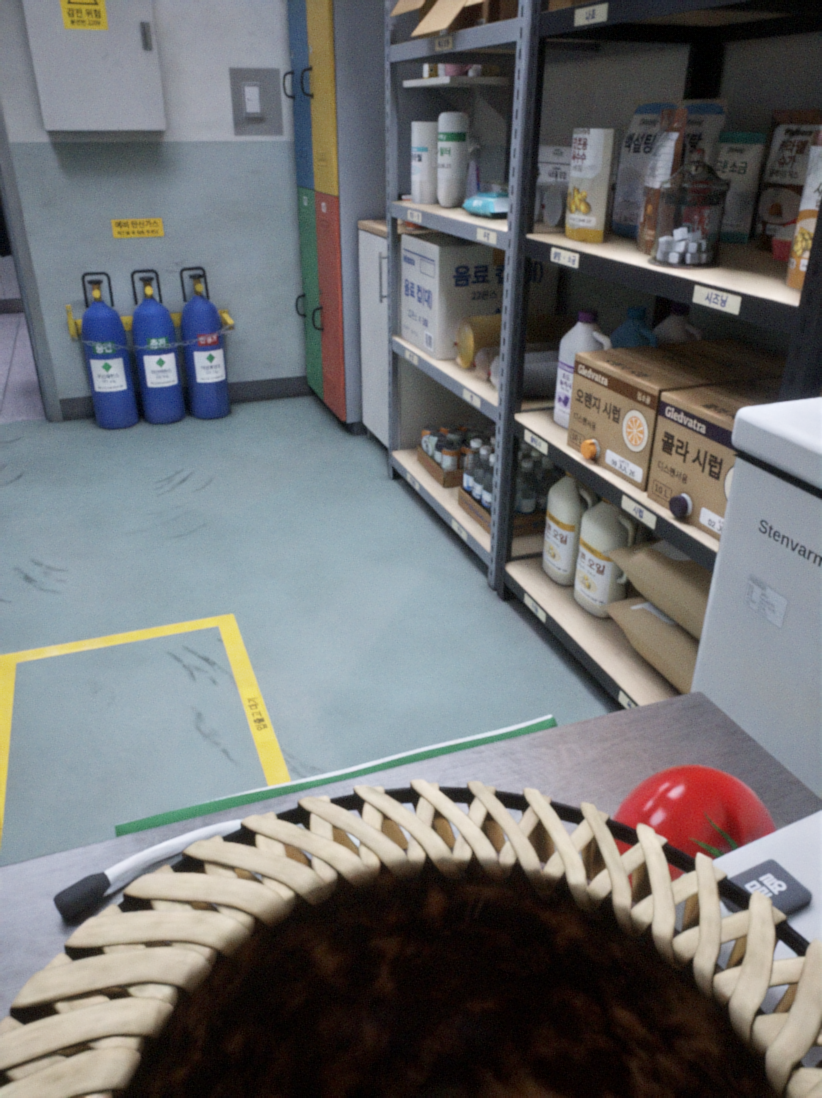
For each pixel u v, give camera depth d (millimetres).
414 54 2283
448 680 1971
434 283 2467
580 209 1763
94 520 2752
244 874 197
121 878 401
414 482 2836
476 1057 208
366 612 2242
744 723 1168
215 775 1684
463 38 1999
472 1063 208
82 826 1562
